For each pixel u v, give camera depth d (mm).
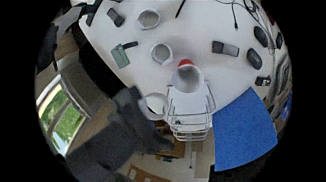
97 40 262
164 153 797
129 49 273
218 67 239
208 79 277
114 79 401
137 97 86
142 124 78
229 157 146
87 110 1296
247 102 215
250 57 154
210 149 756
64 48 672
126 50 278
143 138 79
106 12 174
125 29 224
